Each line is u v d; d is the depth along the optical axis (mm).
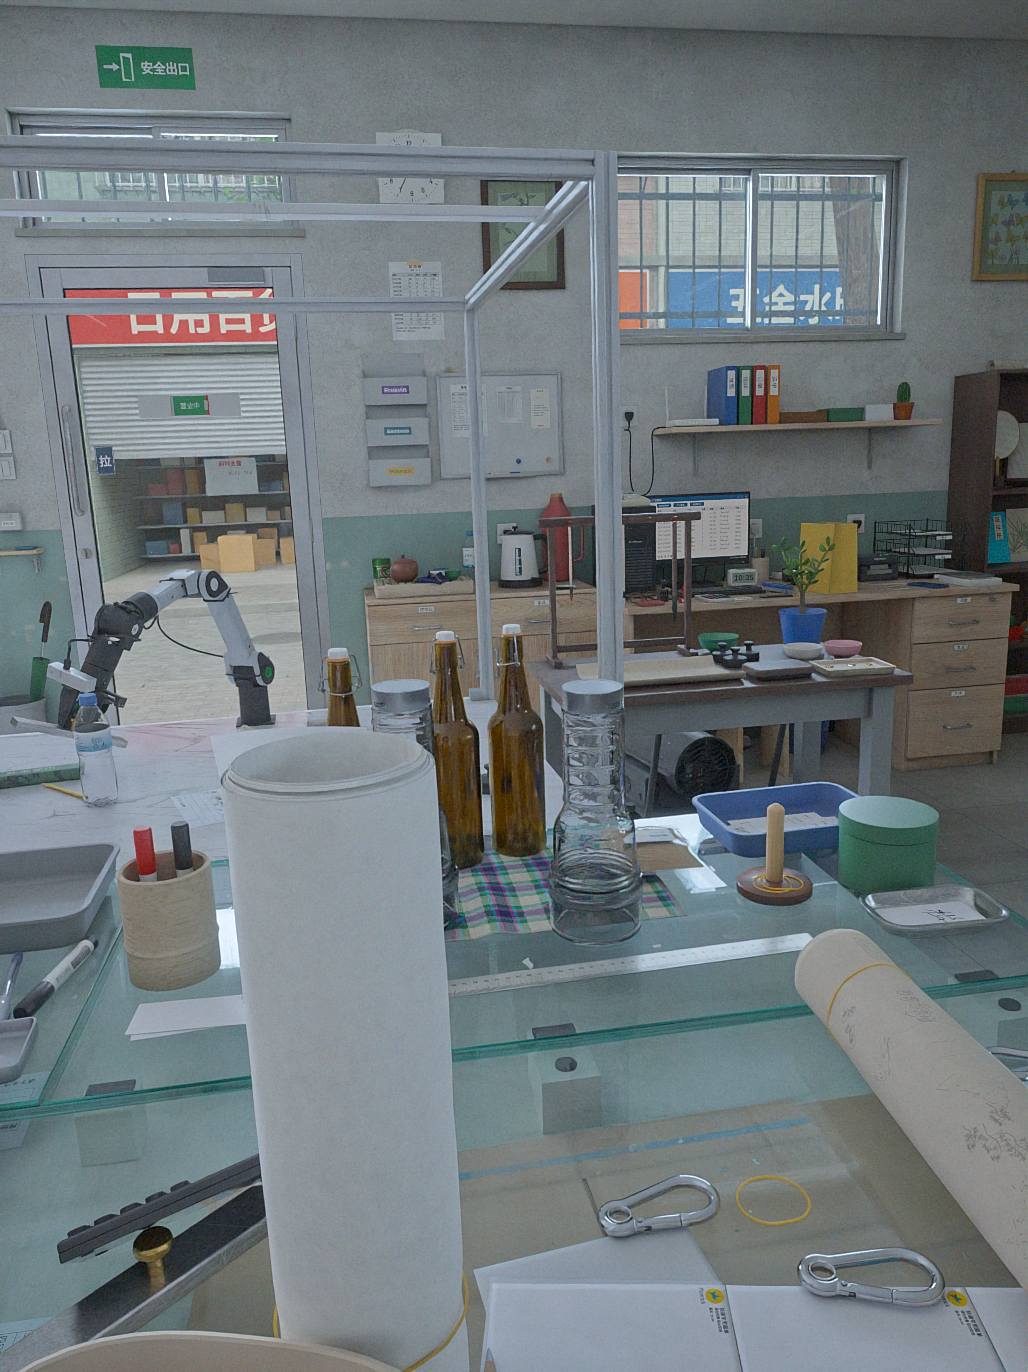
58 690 4018
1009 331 4385
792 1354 513
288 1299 431
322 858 374
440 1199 432
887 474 4428
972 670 3901
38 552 3816
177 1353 424
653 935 995
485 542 2397
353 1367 409
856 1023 715
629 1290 556
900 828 1018
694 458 4261
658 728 2300
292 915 380
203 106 3672
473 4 3629
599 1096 781
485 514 2383
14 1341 608
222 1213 608
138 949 897
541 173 1239
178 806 1755
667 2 3670
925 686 3921
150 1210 551
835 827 1151
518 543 3921
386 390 3940
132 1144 764
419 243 3898
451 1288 446
